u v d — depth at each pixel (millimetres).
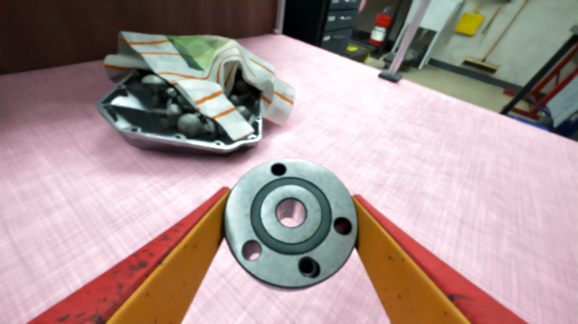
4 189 242
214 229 78
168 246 51
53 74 429
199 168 303
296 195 91
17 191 242
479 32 3151
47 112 345
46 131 315
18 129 310
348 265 233
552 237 300
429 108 557
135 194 260
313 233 83
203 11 624
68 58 461
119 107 309
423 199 319
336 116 462
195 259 62
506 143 478
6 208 227
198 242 63
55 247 207
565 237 304
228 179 296
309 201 90
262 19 807
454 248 266
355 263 235
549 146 495
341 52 1862
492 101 2815
